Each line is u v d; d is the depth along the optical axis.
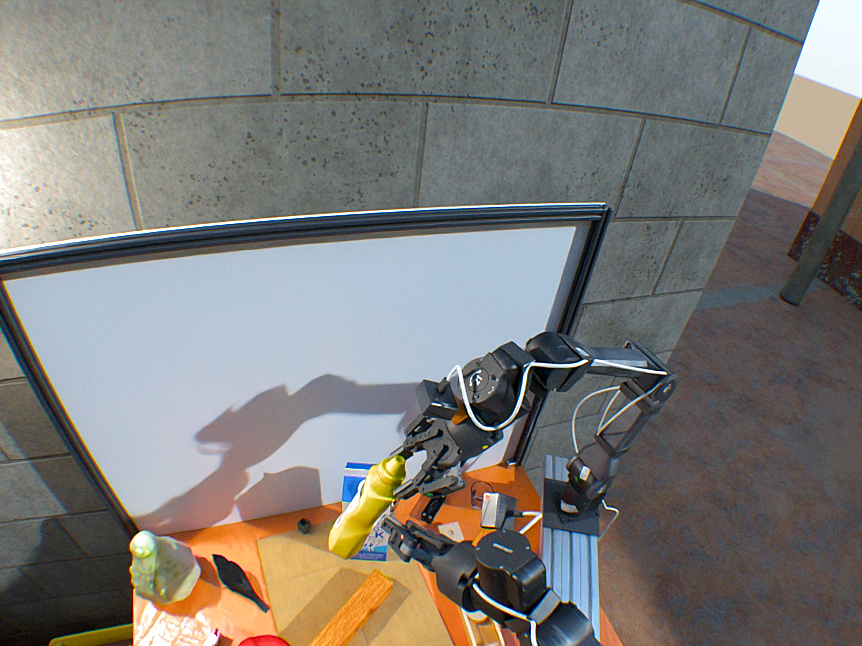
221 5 0.483
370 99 0.620
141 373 0.639
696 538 1.968
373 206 0.724
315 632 0.785
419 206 0.751
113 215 0.586
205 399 0.711
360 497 0.651
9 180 0.498
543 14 0.617
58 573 1.012
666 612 1.686
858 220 3.899
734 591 1.759
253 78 0.551
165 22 0.470
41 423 0.735
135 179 0.570
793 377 2.997
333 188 0.683
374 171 0.689
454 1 0.571
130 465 0.738
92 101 0.490
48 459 0.788
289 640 0.765
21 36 0.414
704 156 0.887
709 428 2.534
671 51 0.715
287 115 0.595
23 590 1.010
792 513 2.094
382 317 0.736
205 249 0.567
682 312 1.198
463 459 0.618
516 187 0.790
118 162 0.548
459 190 0.757
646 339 1.213
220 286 0.605
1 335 0.613
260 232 0.560
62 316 0.541
